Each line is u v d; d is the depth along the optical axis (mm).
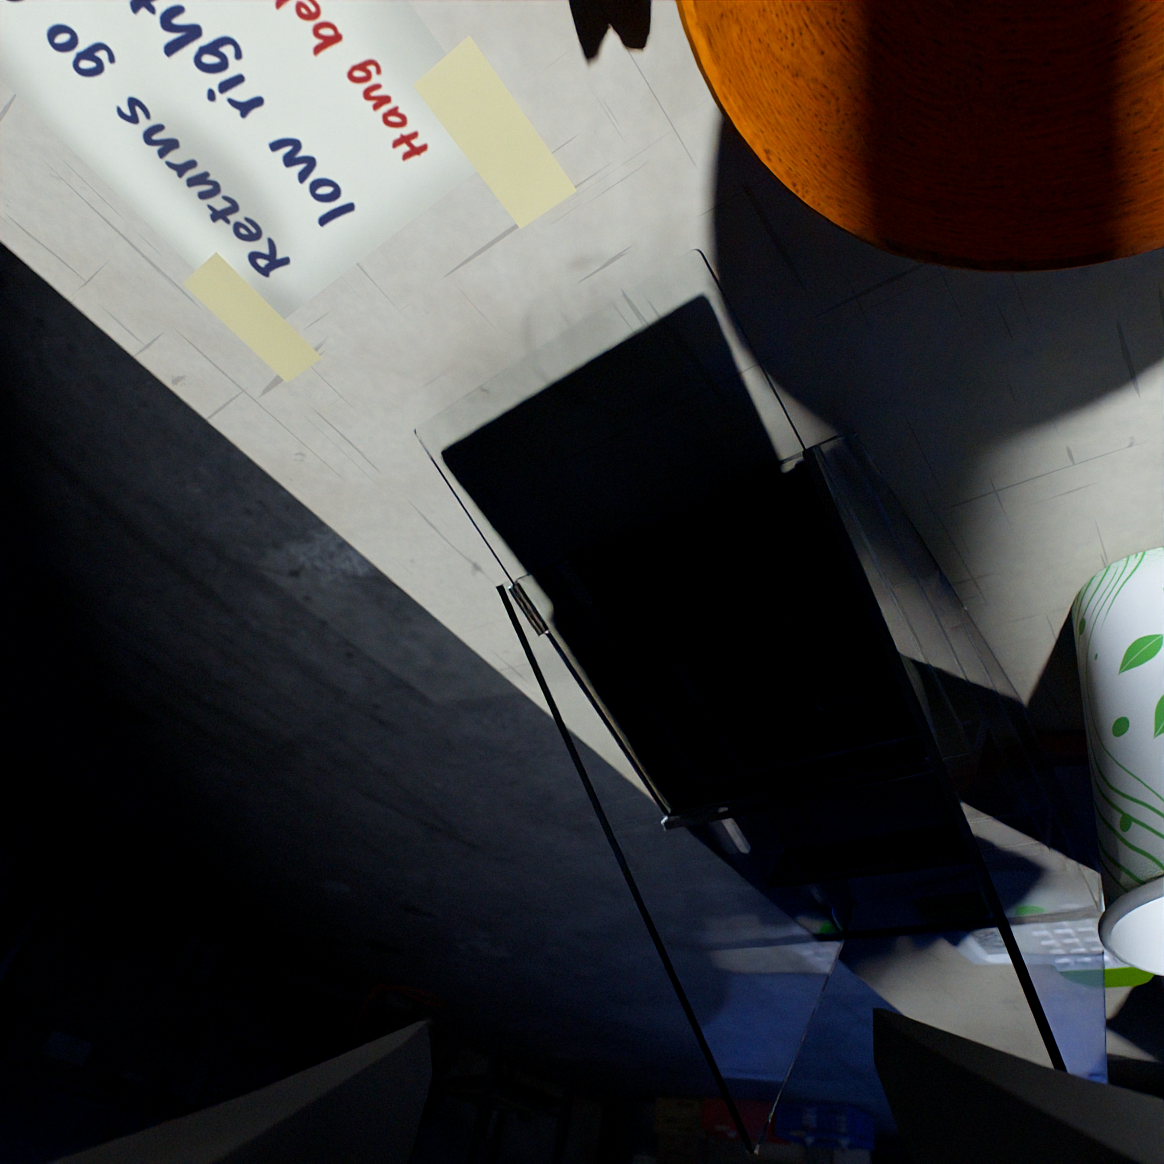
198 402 267
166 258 227
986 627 286
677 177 188
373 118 189
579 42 170
